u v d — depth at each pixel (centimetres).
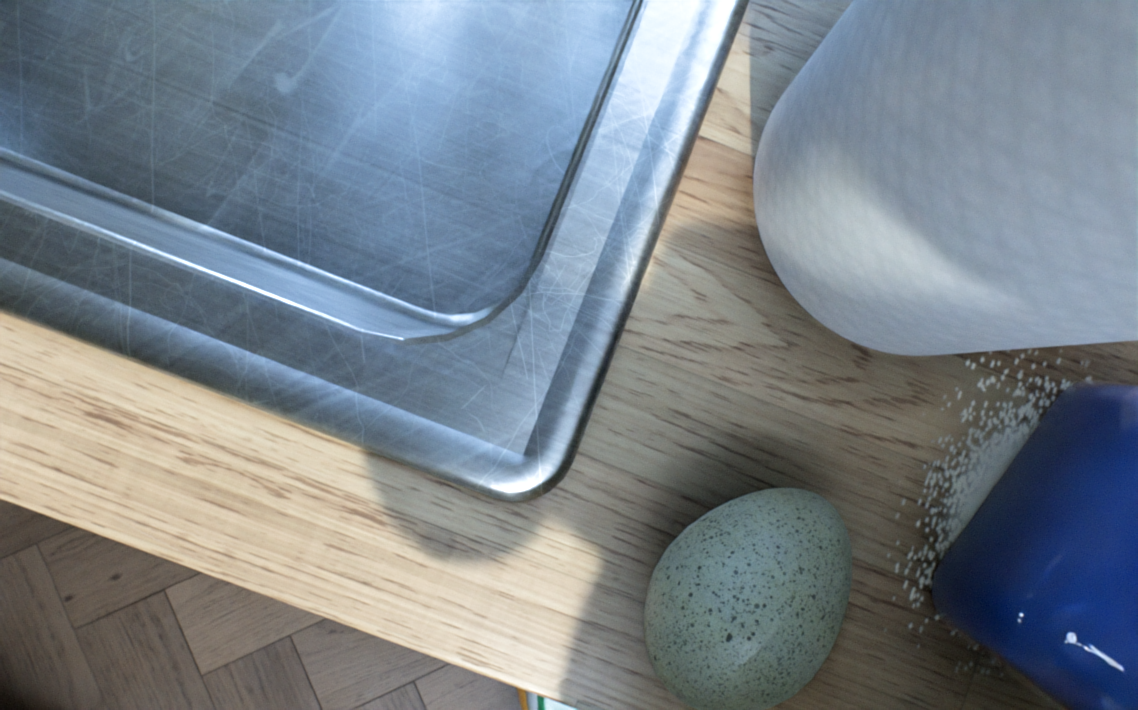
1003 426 28.6
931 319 21.2
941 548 28.3
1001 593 24.4
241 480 26.9
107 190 43.6
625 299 27.6
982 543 26.7
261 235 44.0
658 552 27.7
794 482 28.1
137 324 26.6
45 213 26.8
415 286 44.4
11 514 112.9
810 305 27.4
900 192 17.5
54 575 112.9
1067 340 18.9
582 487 27.6
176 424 26.9
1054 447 26.8
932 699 28.0
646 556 27.6
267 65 44.5
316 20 44.7
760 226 28.0
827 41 22.2
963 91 13.9
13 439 26.5
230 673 113.8
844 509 28.1
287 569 26.9
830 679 27.8
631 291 27.7
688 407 28.0
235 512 26.9
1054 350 28.9
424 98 44.9
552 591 27.4
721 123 28.5
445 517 27.3
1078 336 18.0
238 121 44.2
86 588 113.1
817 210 22.3
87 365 26.8
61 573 113.0
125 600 113.3
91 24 44.0
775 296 28.3
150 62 44.1
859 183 19.1
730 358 28.1
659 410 27.9
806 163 22.3
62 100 43.7
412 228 44.6
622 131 28.0
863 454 28.3
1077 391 27.9
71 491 26.6
